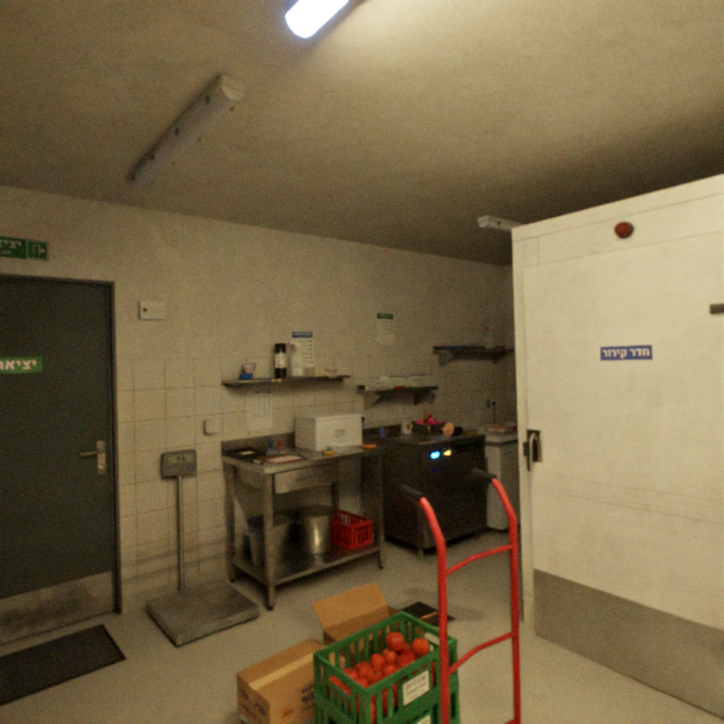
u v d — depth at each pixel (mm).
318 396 4205
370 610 2616
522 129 2364
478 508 4249
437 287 5152
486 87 1989
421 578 3605
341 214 3639
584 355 2569
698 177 3078
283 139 2399
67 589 3079
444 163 2747
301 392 4102
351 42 1686
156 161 2455
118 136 2321
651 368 2326
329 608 2551
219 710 2281
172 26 1582
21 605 2932
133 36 1625
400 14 1557
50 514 3035
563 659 2593
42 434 3020
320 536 3642
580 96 2078
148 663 2660
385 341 4687
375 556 4035
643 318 2349
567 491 2651
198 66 1797
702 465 2174
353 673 1897
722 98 2127
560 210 3692
